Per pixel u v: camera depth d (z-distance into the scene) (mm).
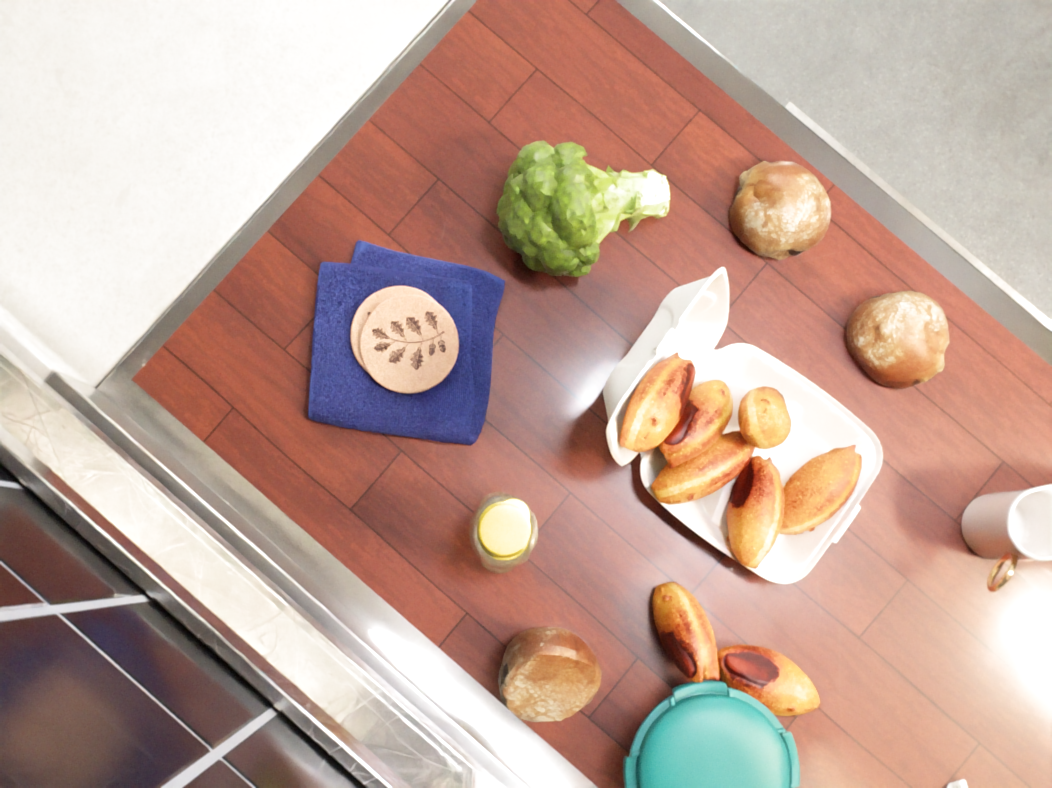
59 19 1392
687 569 1351
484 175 1388
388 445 1354
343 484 1349
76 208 1371
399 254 1370
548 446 1360
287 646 1121
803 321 1383
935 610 1356
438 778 1114
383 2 1406
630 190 1325
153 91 1387
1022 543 1354
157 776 526
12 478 802
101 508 1128
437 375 1333
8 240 1365
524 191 1264
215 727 656
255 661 804
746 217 1347
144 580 797
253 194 1379
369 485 1349
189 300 1364
